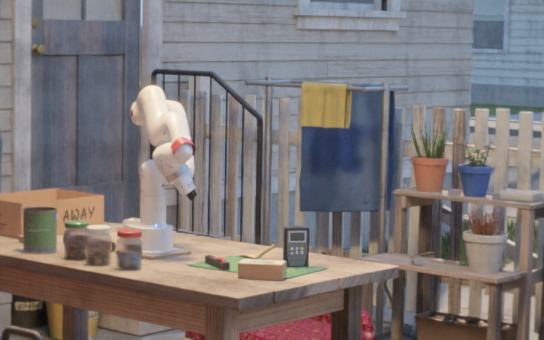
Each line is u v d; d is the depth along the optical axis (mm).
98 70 7970
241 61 8820
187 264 4337
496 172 7027
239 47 8792
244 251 4606
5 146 7453
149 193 4462
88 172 7956
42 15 7611
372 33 9821
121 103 8125
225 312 3941
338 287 4174
